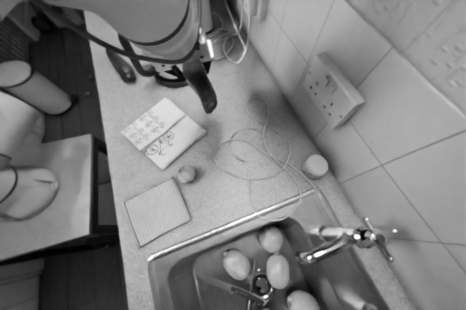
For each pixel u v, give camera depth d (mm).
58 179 682
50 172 674
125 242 453
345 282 421
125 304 1144
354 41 321
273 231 550
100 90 628
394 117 301
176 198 482
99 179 1438
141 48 219
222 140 558
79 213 641
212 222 471
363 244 284
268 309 514
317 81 407
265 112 596
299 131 571
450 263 306
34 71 1376
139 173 519
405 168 314
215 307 543
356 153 406
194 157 537
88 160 714
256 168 525
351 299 409
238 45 713
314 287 521
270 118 588
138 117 588
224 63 677
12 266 1072
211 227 466
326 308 489
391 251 412
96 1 147
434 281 344
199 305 537
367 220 297
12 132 544
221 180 512
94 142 768
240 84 640
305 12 404
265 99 616
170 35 200
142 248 448
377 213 410
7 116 533
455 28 215
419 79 254
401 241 377
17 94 1400
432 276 344
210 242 451
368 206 428
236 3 727
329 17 352
